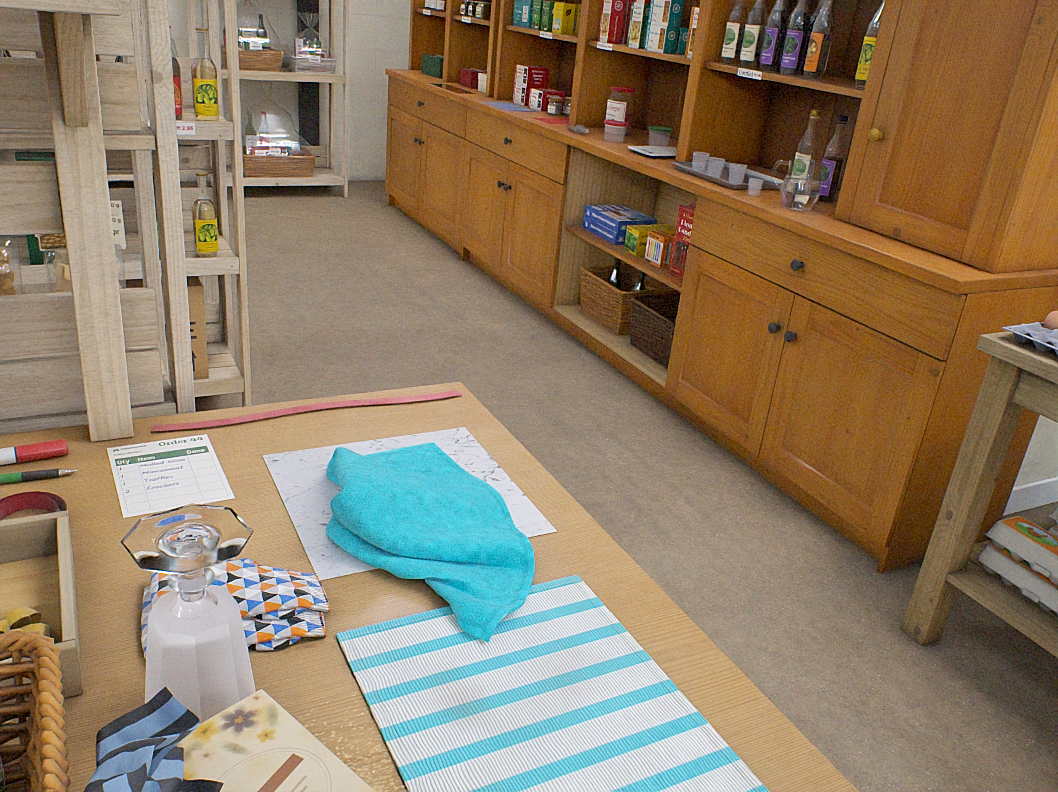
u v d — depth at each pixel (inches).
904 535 97.25
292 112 241.05
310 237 198.66
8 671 22.27
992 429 78.06
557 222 152.42
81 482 35.85
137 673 26.71
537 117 161.50
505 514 35.47
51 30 32.03
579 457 116.39
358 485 32.14
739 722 27.16
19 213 34.71
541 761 24.94
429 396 45.94
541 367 142.83
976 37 85.88
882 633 88.70
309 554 32.81
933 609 85.79
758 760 25.85
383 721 25.74
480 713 26.37
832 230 98.42
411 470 38.75
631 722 26.60
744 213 110.38
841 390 99.49
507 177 167.50
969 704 80.50
